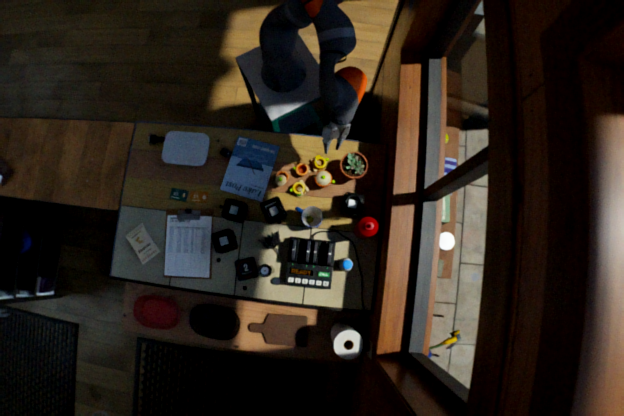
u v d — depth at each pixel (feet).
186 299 6.018
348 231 5.658
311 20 4.587
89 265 8.951
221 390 8.587
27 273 7.742
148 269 5.559
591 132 1.224
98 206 5.682
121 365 8.629
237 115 9.476
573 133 1.302
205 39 9.774
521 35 1.792
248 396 8.575
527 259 1.623
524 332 1.550
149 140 5.645
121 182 5.734
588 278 1.153
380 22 9.869
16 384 8.458
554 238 1.384
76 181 5.734
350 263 5.235
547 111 1.498
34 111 9.509
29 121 5.877
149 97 9.544
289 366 8.648
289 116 8.380
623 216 1.183
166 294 6.025
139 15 9.899
